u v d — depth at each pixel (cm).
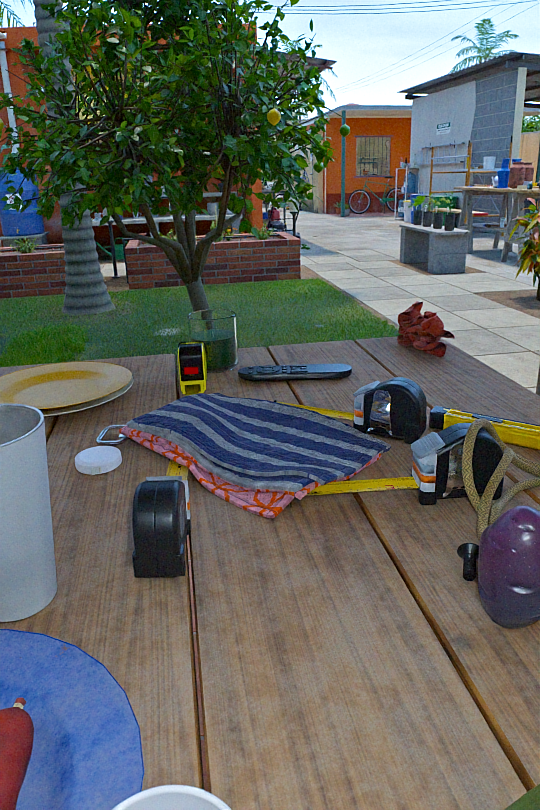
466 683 36.4
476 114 1022.8
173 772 30.8
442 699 34.7
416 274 623.7
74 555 49.6
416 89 1237.8
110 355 365.2
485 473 54.5
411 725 33.1
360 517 53.9
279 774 30.5
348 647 39.0
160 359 102.7
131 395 86.1
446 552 48.4
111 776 28.9
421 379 88.8
